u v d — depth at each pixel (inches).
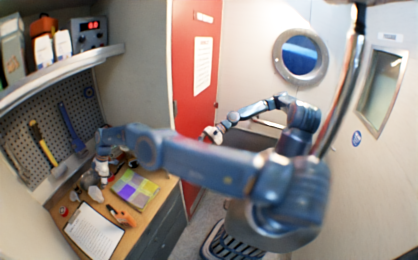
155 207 22.99
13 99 4.90
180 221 38.47
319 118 16.40
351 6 15.45
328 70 27.52
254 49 32.89
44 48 7.68
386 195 9.18
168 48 16.96
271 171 8.65
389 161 10.64
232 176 9.39
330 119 10.65
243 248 22.79
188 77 24.09
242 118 30.65
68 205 17.90
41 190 13.89
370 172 14.93
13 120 8.29
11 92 4.50
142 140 12.22
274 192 7.86
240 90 40.01
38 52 7.08
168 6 13.66
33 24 5.89
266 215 10.51
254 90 38.52
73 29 11.28
